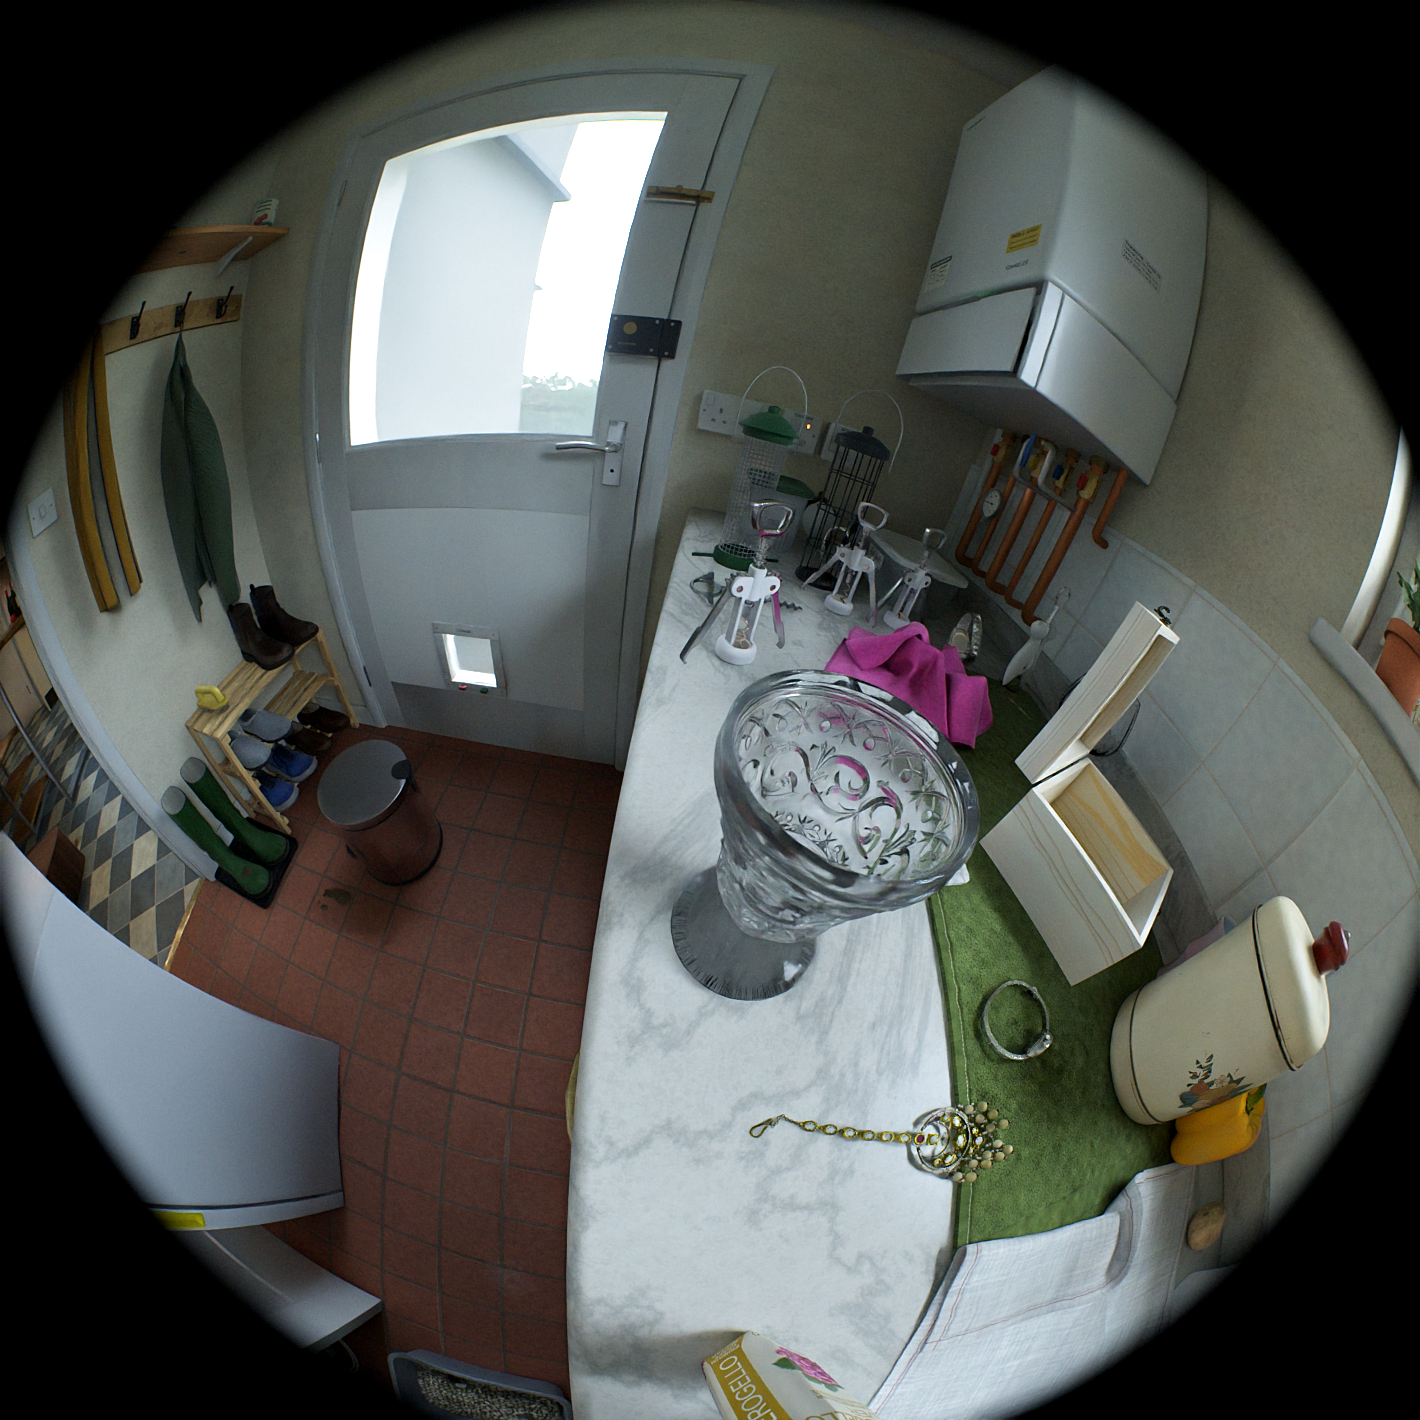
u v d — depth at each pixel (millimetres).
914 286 477
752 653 413
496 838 1140
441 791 1197
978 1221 90
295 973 624
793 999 198
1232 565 212
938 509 833
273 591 794
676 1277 76
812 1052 176
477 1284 235
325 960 694
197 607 505
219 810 633
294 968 631
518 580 969
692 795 288
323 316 361
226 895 637
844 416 707
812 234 421
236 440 465
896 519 861
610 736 1349
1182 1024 111
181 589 457
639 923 214
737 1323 55
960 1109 147
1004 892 268
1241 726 214
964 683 395
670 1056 165
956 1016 193
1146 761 351
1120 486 347
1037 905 247
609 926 210
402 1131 480
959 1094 155
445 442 700
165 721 466
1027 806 259
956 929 240
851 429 700
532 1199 470
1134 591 373
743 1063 168
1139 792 348
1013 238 184
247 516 642
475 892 1001
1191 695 287
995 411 471
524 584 978
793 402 694
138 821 522
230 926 587
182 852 513
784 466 793
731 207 383
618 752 1381
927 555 512
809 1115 150
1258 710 190
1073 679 493
